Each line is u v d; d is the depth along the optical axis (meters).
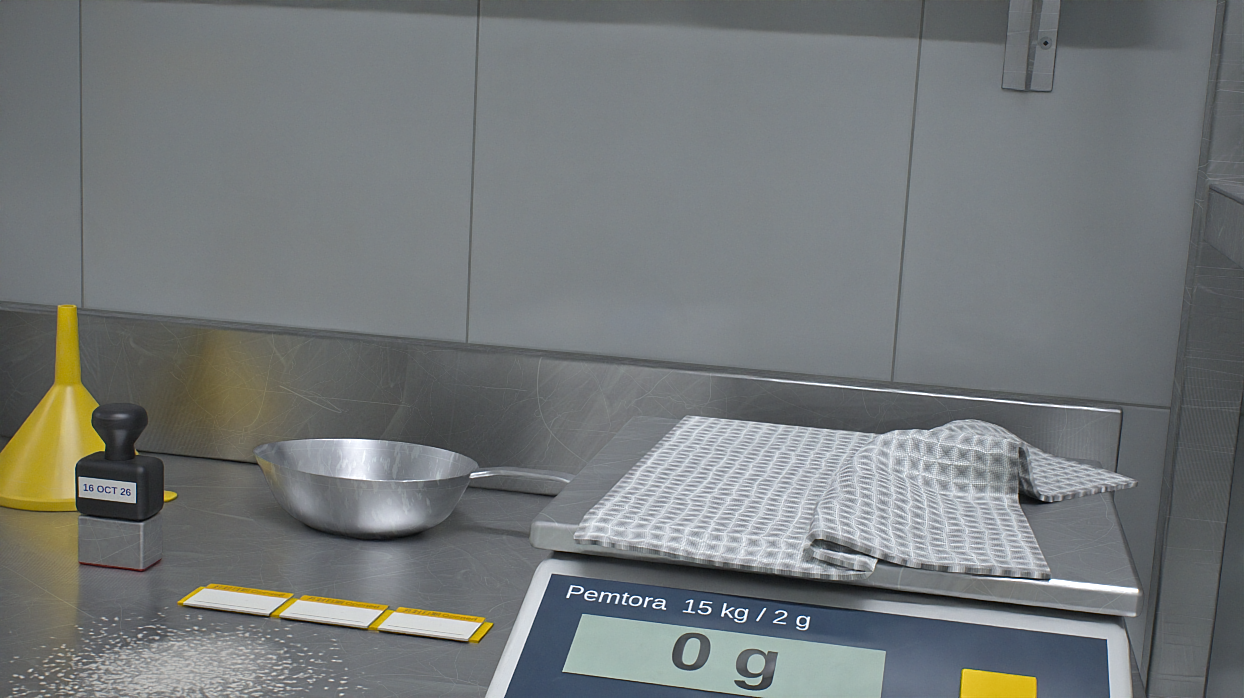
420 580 0.947
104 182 1.188
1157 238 1.041
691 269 1.108
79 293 1.207
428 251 1.145
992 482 0.799
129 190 1.185
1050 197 1.051
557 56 1.103
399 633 0.861
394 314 1.158
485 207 1.131
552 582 0.717
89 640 0.828
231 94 1.156
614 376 1.113
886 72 1.059
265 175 1.161
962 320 1.076
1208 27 1.014
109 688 0.769
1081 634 0.679
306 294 1.169
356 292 1.161
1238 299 0.999
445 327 1.152
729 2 1.073
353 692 0.780
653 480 0.801
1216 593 1.031
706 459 0.848
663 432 0.915
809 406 1.088
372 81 1.133
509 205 1.127
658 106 1.094
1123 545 0.743
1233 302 1.000
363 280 1.159
